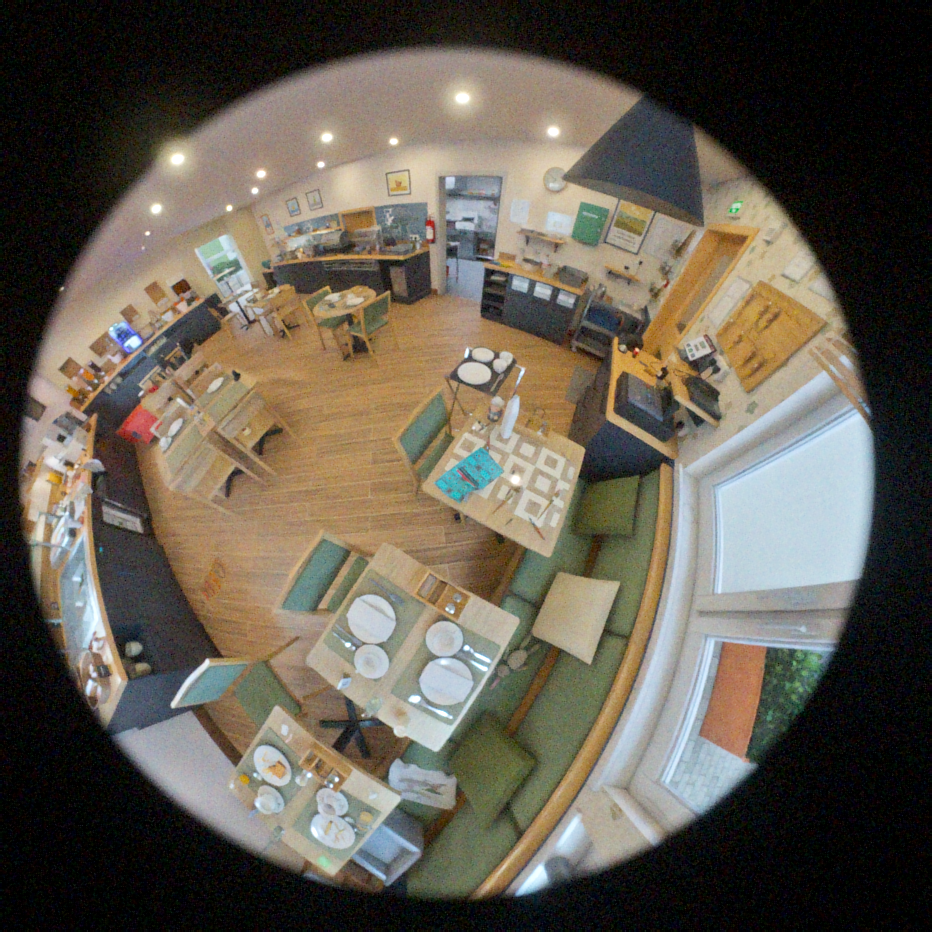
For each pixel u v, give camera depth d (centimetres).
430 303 350.6
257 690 80.3
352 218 285.3
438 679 70.1
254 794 35.7
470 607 86.2
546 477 112.7
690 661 42.1
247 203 255.4
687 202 12.2
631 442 106.8
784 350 32.8
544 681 94.9
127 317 206.4
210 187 96.7
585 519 119.9
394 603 86.5
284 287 267.6
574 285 212.7
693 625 49.2
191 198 96.1
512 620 83.2
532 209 184.9
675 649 49.8
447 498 108.0
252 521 174.8
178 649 85.3
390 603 86.4
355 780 47.9
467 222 425.3
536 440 123.4
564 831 23.7
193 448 124.7
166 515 171.5
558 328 268.7
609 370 134.9
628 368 122.3
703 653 40.2
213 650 113.9
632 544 92.5
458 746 75.5
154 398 168.5
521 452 119.3
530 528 101.2
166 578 125.6
